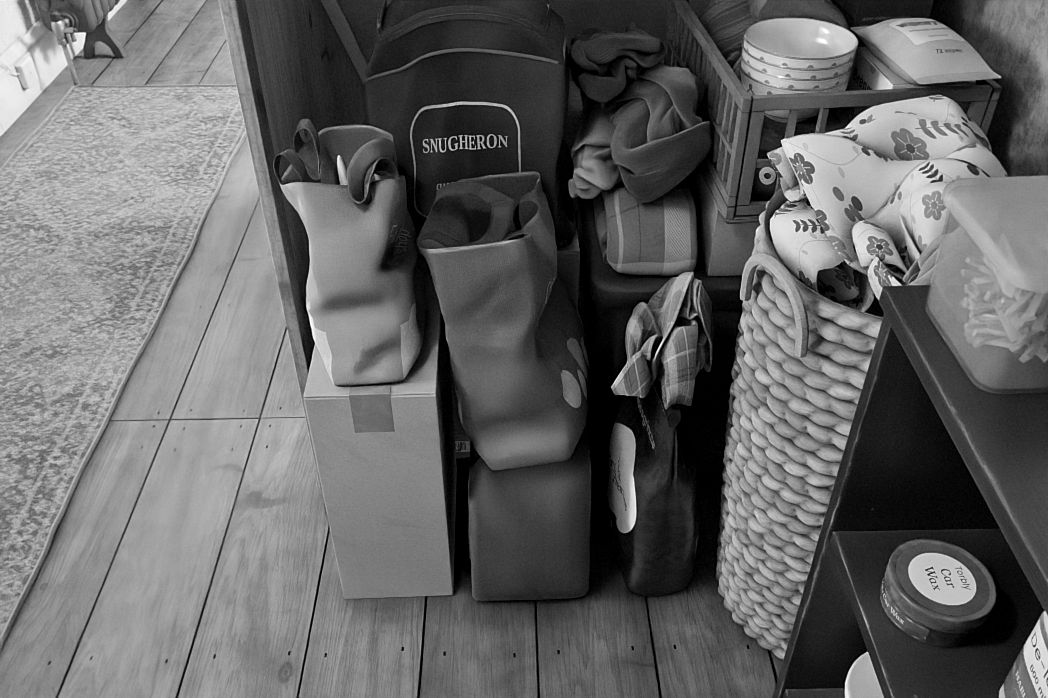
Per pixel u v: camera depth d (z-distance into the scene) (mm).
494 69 1137
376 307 1054
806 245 937
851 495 921
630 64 1184
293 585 1348
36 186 2259
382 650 1264
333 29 1549
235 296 1908
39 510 1455
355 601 1326
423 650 1266
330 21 1524
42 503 1467
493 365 1077
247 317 1852
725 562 1272
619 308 1255
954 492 921
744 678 1228
